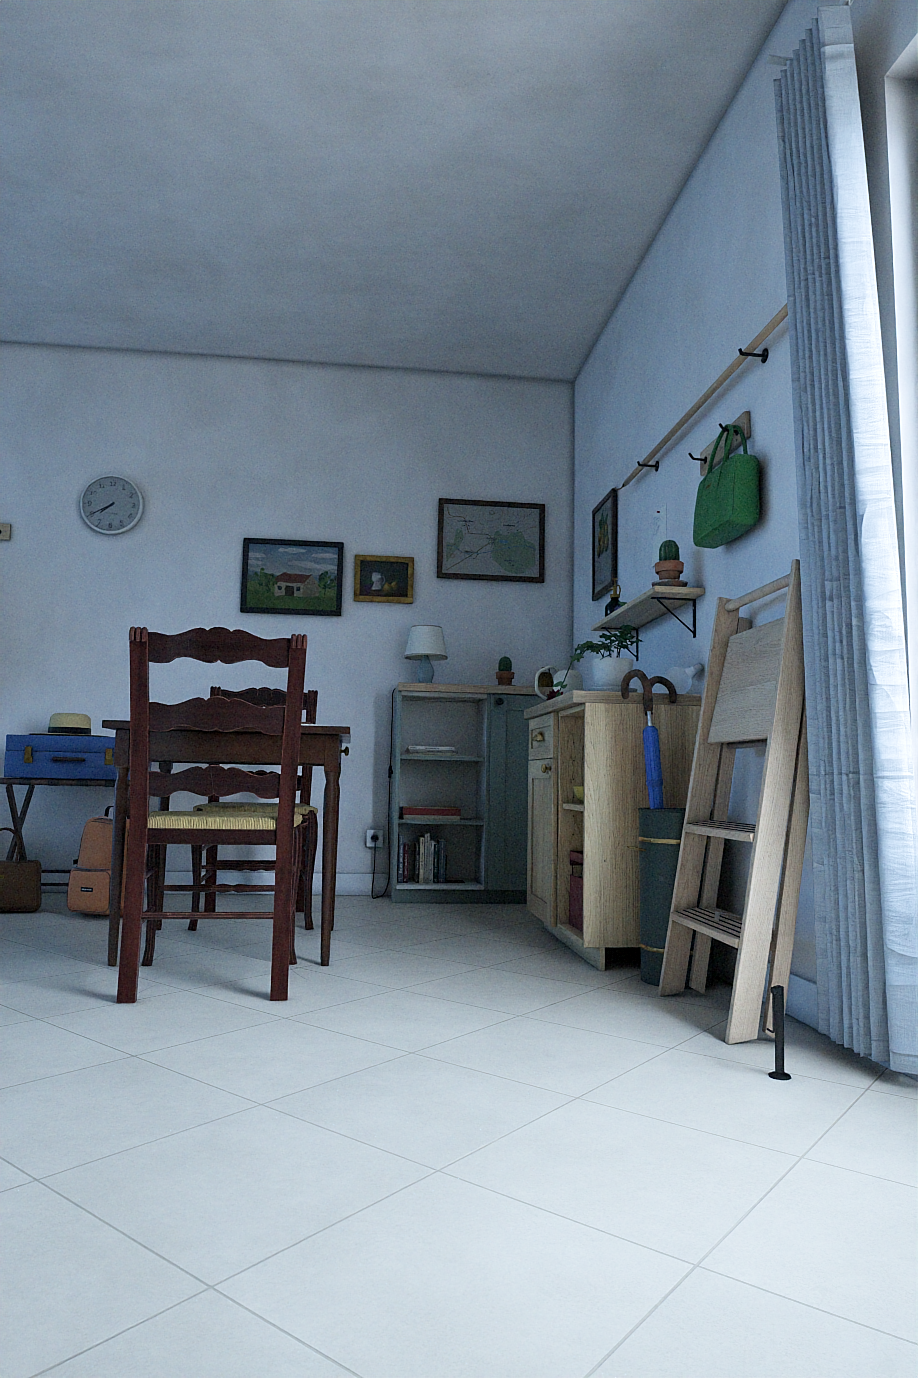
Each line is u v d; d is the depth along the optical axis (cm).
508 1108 154.2
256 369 455.1
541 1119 149.4
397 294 392.3
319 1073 170.6
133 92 276.4
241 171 313.0
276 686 440.5
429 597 454.1
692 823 242.2
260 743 271.7
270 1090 160.6
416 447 461.0
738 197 268.7
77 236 352.5
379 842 434.7
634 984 252.1
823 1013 194.1
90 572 435.3
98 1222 111.2
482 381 468.8
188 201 330.0
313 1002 224.8
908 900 170.0
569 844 306.9
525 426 469.2
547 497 466.8
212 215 338.3
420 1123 146.7
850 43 191.4
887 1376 84.3
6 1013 207.0
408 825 438.1
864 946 179.5
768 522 243.4
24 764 381.1
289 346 441.9
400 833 422.1
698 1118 150.9
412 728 443.1
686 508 305.4
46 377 442.0
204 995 229.2
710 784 245.3
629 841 274.7
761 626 229.7
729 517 244.0
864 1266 104.2
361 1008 219.9
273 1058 179.1
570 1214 116.3
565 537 465.8
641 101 276.6
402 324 418.4
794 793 202.2
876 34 195.7
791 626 205.8
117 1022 202.2
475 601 456.7
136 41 256.6
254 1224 111.9
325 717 441.9
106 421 443.4
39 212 337.3
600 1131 144.6
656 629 332.4
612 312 403.7
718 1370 85.1
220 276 380.2
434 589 454.8
